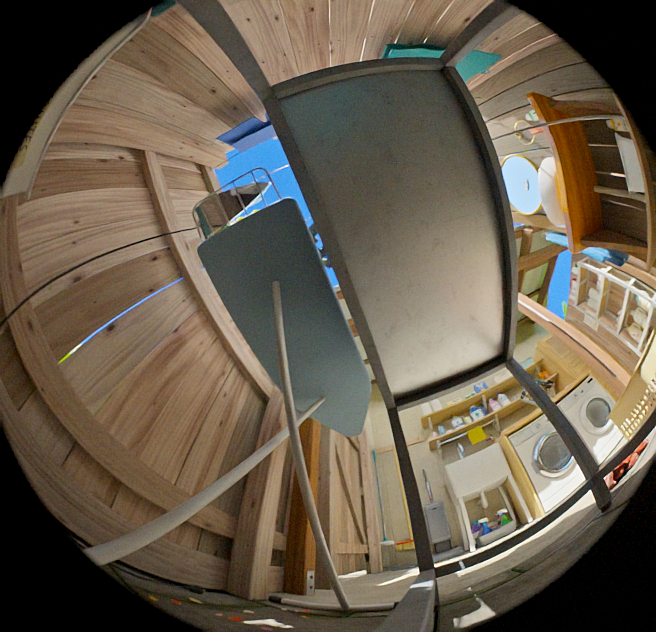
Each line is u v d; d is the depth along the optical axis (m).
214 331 0.801
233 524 0.376
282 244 0.623
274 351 0.779
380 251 0.462
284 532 0.559
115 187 0.389
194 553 0.194
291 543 0.482
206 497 0.190
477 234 0.439
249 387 0.894
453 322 0.536
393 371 0.599
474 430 1.775
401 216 0.430
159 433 0.385
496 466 1.099
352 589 0.331
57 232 0.186
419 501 0.332
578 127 0.251
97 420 0.211
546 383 1.553
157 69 0.179
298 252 0.634
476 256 0.462
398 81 0.289
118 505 0.141
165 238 0.639
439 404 2.341
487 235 0.439
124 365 0.366
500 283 0.490
